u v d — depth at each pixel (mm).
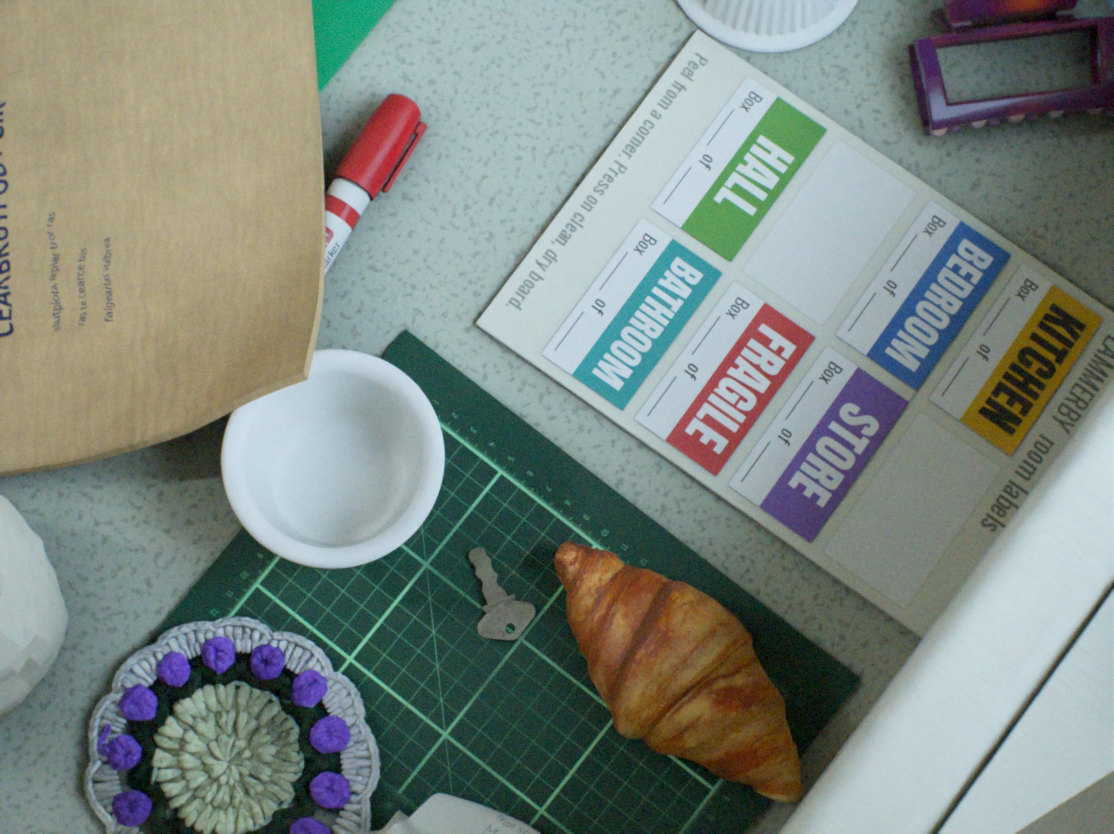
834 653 1108
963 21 1149
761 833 1089
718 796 1091
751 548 1119
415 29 1177
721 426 1128
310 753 1089
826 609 1113
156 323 1125
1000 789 904
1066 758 907
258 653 1095
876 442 1127
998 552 930
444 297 1146
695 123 1163
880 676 1106
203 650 1097
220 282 1127
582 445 1130
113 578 1114
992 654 916
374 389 1098
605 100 1170
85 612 1110
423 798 1089
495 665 1104
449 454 1126
